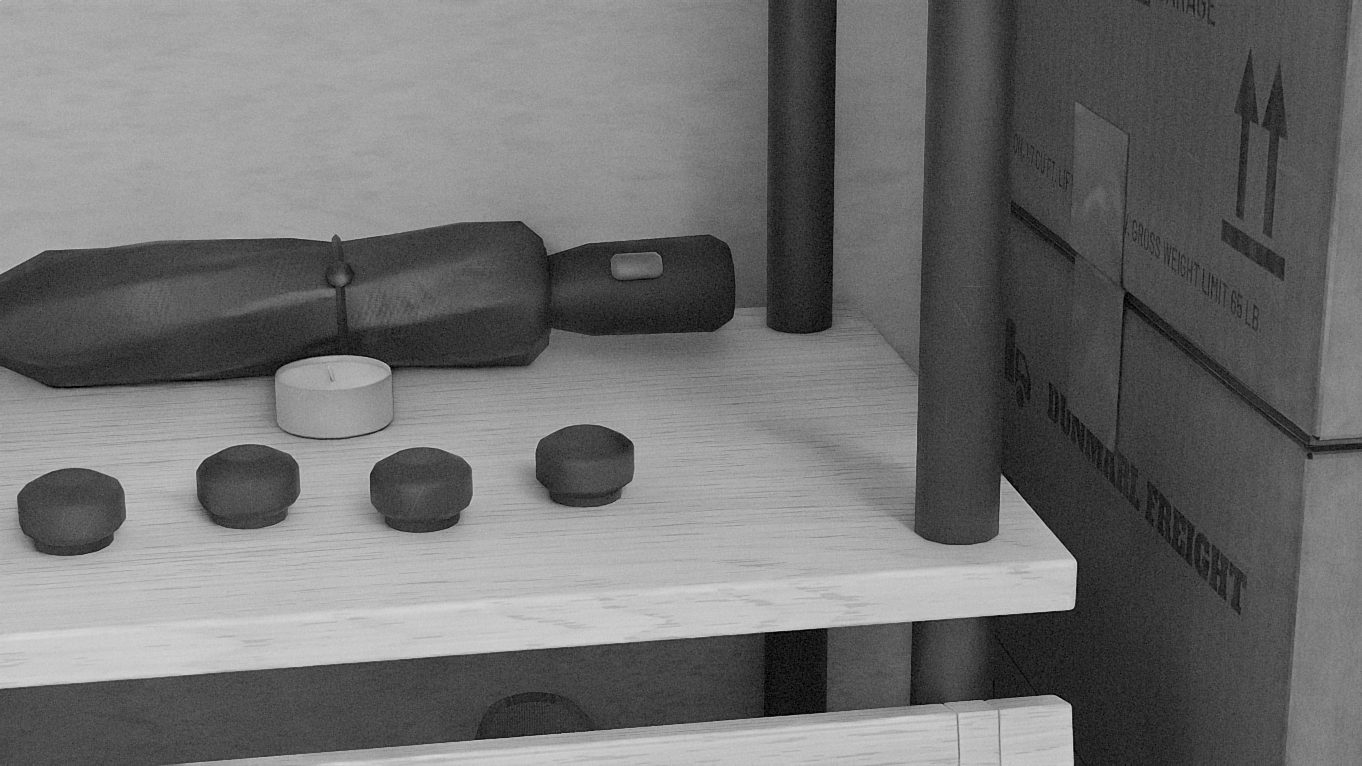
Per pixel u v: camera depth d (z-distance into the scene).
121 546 0.708
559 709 0.975
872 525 0.721
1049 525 0.871
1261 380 0.670
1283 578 0.666
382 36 0.927
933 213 0.680
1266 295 0.662
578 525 0.722
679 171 0.962
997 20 0.660
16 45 0.905
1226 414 0.700
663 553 0.701
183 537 0.714
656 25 0.943
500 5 0.931
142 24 0.911
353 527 0.721
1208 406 0.713
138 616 0.659
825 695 0.958
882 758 0.700
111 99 0.917
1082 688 0.842
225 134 0.928
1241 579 0.694
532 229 0.959
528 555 0.700
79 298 0.826
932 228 0.682
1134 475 0.778
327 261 0.847
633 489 0.751
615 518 0.727
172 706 0.979
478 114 0.942
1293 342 0.647
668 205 0.966
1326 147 0.621
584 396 0.837
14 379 0.858
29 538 0.714
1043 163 0.837
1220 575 0.709
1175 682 0.751
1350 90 0.610
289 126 0.931
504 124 0.945
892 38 0.961
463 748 0.686
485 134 0.945
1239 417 0.691
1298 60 0.633
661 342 0.897
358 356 0.824
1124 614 0.794
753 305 0.984
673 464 0.772
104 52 0.911
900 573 0.687
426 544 0.708
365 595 0.672
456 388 0.846
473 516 0.729
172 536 0.715
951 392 0.691
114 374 0.839
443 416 0.818
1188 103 0.706
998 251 0.681
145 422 0.813
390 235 0.857
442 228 0.859
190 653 0.658
